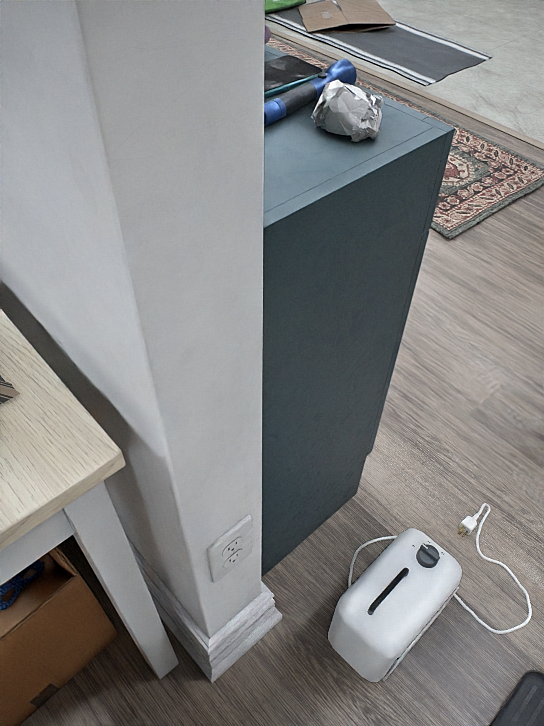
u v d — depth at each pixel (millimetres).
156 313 419
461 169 2239
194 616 966
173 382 481
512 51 3087
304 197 579
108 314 454
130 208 348
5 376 577
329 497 1190
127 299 403
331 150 642
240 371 545
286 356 718
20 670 893
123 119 310
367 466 1368
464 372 1564
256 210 429
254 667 1075
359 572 1200
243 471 678
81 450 522
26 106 364
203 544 721
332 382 862
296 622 1131
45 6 277
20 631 831
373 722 1016
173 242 390
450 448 1404
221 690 1048
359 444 1124
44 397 560
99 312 470
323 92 651
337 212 614
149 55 299
